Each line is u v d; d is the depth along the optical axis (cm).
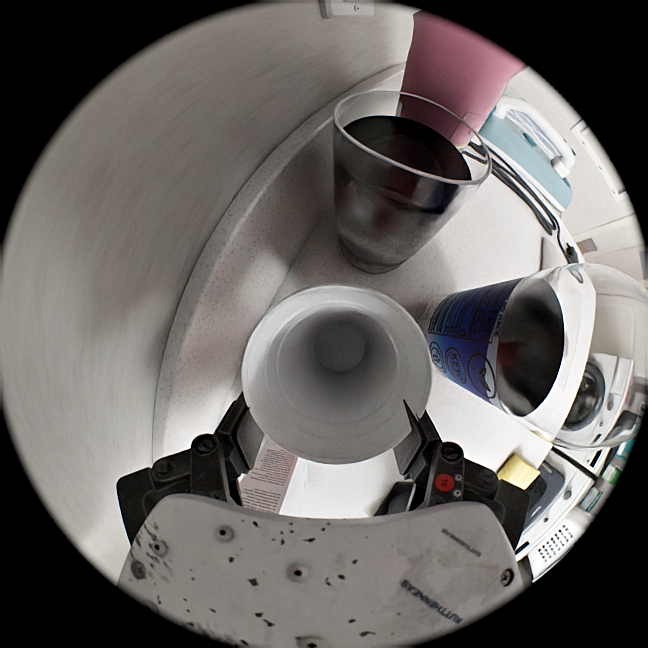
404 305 17.4
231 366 16.8
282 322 8.7
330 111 7.5
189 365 10.1
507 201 15.1
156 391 9.4
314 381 14.5
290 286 18.3
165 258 6.8
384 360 12.0
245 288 12.5
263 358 8.8
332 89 6.7
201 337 10.2
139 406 8.2
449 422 17.3
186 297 8.8
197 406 13.2
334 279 17.9
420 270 17.1
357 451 7.8
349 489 18.6
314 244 18.0
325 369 17.7
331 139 9.5
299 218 13.7
